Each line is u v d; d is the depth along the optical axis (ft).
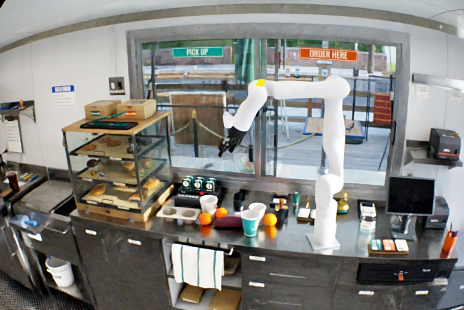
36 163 8.088
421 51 4.959
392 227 5.349
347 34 5.238
